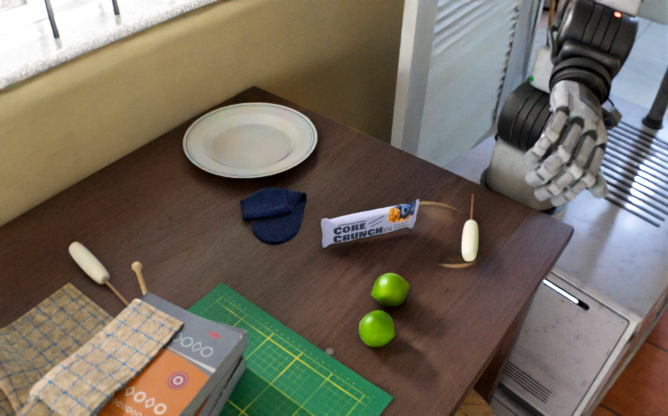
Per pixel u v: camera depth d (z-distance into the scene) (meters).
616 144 1.357
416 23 1.332
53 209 0.938
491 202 0.979
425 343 0.751
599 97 0.582
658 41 3.387
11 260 0.844
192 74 1.140
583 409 1.160
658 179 1.254
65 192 0.973
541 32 3.389
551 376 1.182
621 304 0.971
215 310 0.782
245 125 1.138
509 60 2.095
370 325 0.720
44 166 0.950
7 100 0.845
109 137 1.039
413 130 1.587
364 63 1.658
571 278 1.025
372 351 0.740
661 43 3.366
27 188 0.940
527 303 0.817
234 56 1.215
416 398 0.687
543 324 1.133
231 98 1.229
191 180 1.007
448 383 0.704
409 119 1.532
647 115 1.434
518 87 1.031
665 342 1.647
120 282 0.819
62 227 0.905
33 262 0.843
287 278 0.835
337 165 1.050
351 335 0.759
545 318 1.121
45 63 0.841
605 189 0.522
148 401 0.577
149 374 0.603
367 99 1.764
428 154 1.814
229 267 0.848
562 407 1.199
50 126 0.927
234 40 1.194
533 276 0.847
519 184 1.076
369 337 0.720
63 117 0.941
